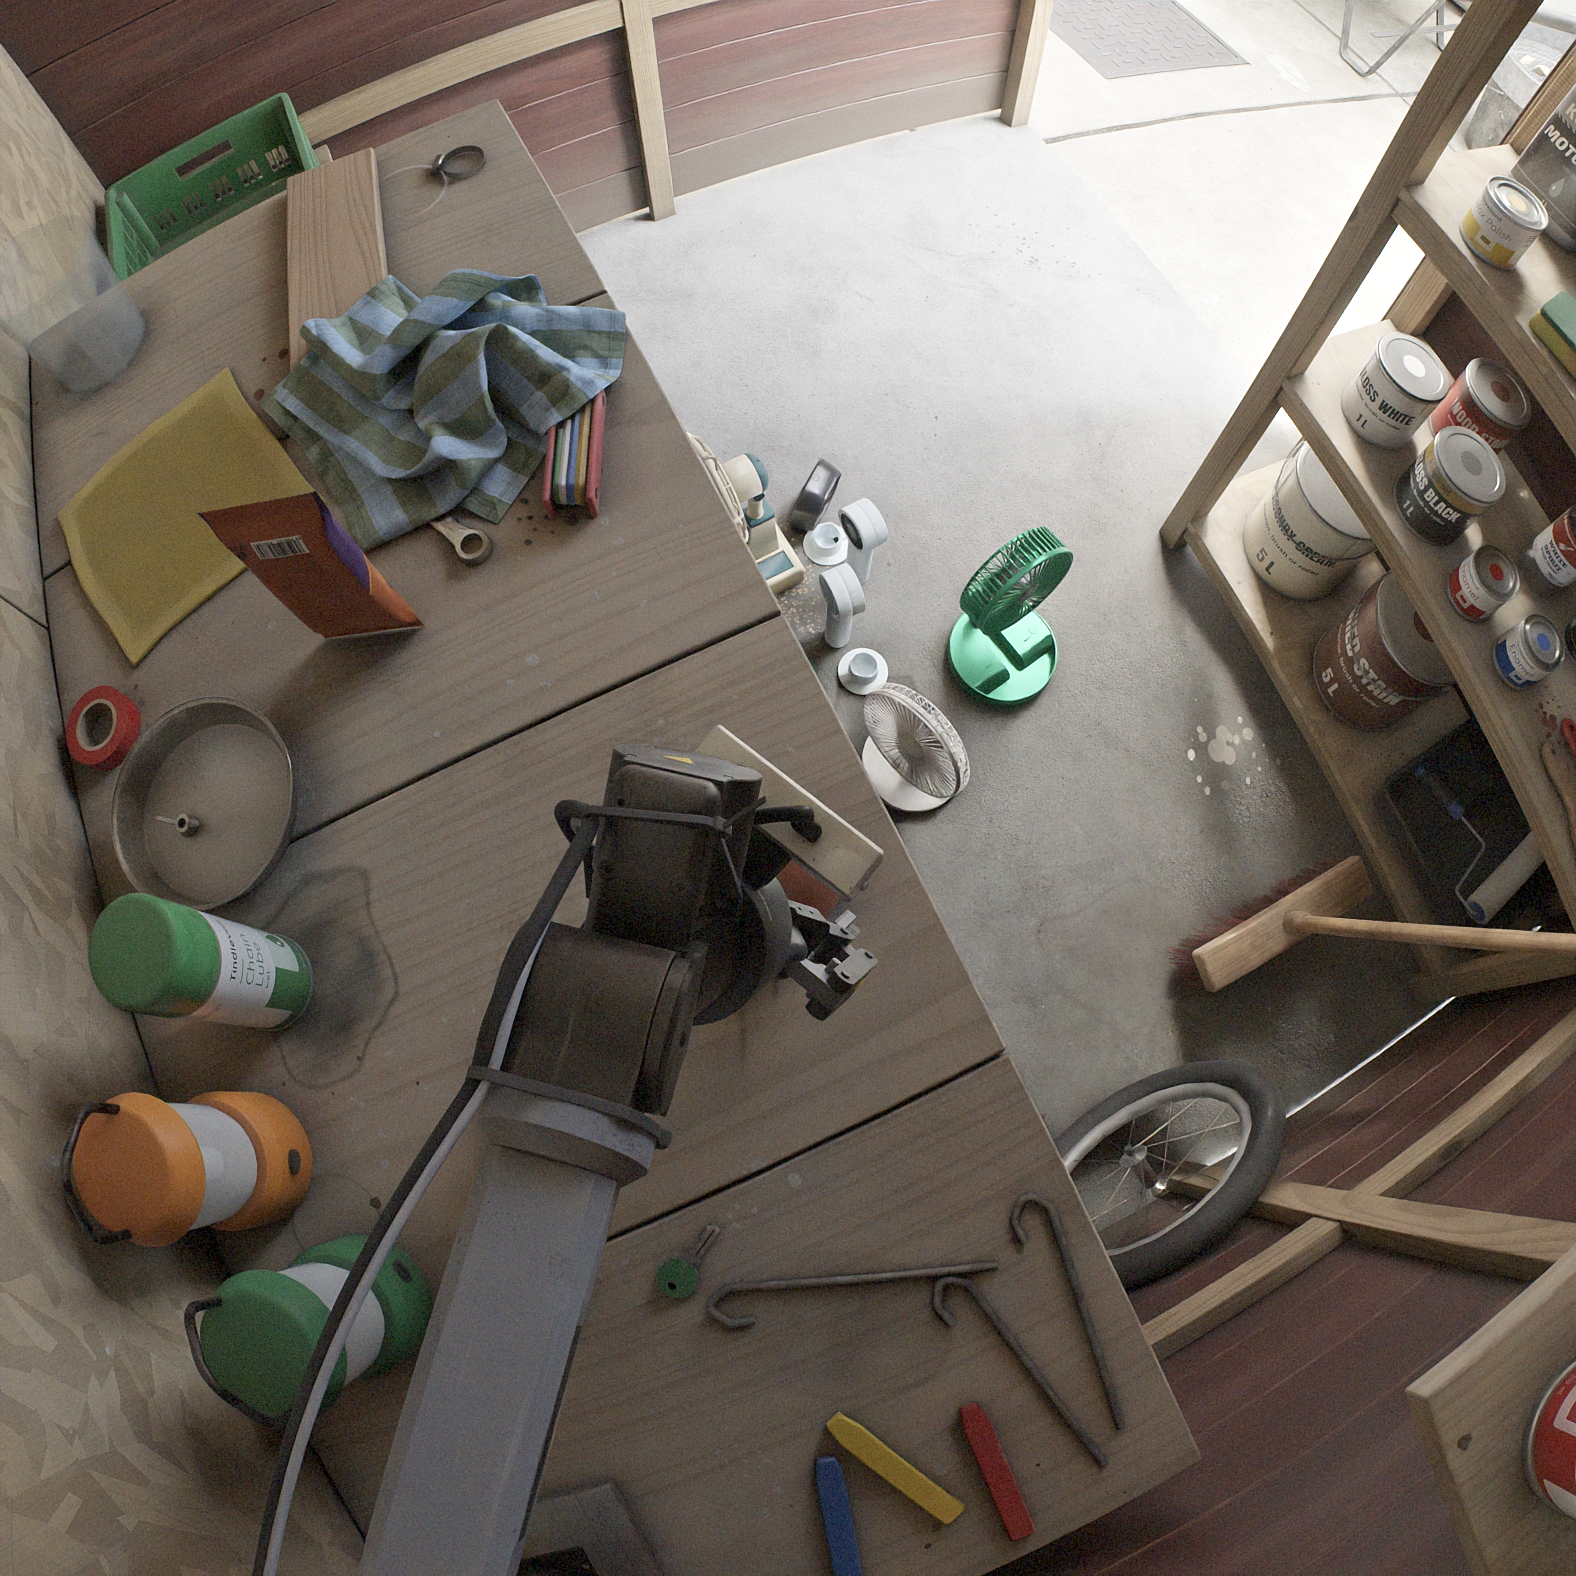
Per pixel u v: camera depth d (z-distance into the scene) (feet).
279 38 3.667
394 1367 1.963
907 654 5.313
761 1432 1.929
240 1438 1.688
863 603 4.761
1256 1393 2.247
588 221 5.941
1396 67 6.804
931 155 6.235
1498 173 2.716
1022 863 5.038
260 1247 2.027
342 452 2.483
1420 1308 2.133
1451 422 3.646
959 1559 1.838
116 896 2.229
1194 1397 2.427
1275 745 5.167
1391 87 6.732
